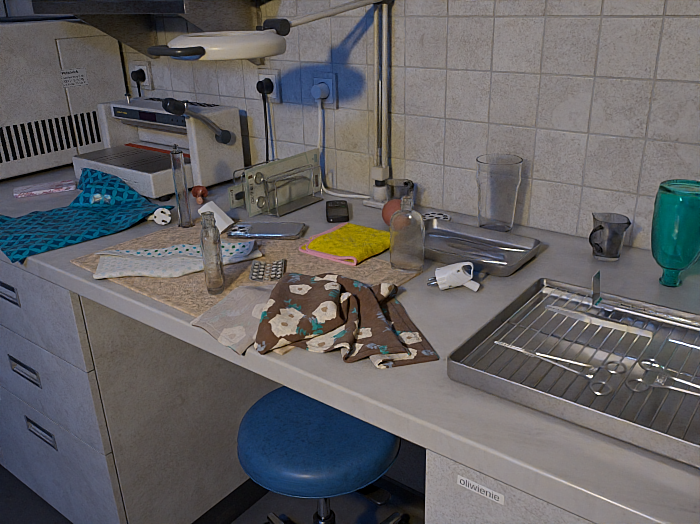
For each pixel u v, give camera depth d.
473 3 1.234
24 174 1.828
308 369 0.844
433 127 1.376
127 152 1.711
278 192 1.460
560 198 1.255
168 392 1.505
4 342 1.550
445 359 0.857
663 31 1.054
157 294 1.060
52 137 1.802
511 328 0.923
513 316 0.918
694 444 0.642
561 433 0.709
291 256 1.196
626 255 1.165
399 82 1.391
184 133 1.628
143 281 1.110
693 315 0.893
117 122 1.781
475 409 0.754
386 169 1.441
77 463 1.515
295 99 1.588
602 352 0.857
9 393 1.646
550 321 0.939
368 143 1.497
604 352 0.856
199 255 1.190
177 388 1.525
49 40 1.739
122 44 1.937
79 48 1.809
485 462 0.697
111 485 1.434
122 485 1.456
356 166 1.539
